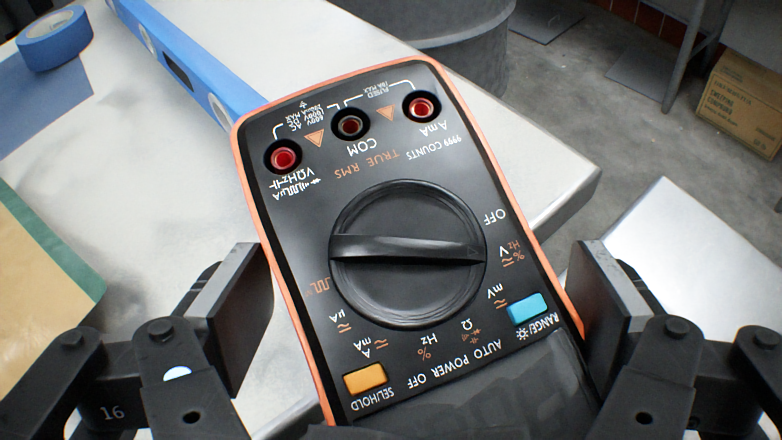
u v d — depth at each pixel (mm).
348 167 118
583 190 348
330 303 107
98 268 342
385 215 114
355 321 106
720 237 279
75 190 400
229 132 400
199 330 90
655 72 1824
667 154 1534
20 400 61
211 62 390
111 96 486
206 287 99
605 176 1496
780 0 1413
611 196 1444
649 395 55
